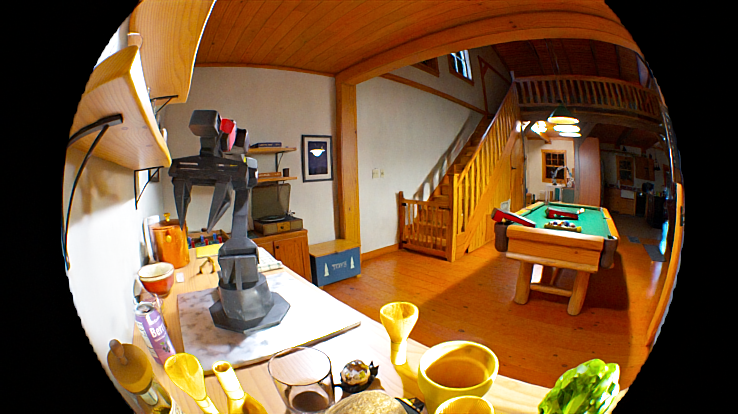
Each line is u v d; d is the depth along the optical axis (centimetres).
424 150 445.6
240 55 207.8
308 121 297.6
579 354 113.8
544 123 594.8
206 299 58.1
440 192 482.4
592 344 116.3
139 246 69.1
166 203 196.1
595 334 125.8
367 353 43.7
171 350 30.6
